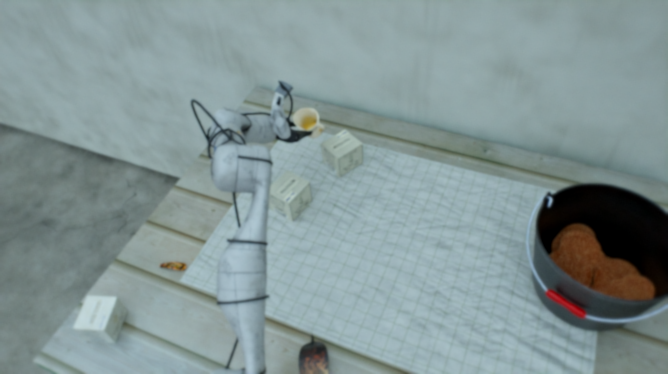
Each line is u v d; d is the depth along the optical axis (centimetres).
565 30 139.8
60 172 293.2
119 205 274.0
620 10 130.5
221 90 216.0
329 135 180.3
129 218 267.7
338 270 144.3
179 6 190.8
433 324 132.0
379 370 125.2
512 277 139.3
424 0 150.0
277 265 146.6
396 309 135.4
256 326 93.6
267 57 191.7
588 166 163.5
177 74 220.0
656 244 126.4
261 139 137.7
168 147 265.8
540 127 165.7
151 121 254.6
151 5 196.3
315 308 137.0
